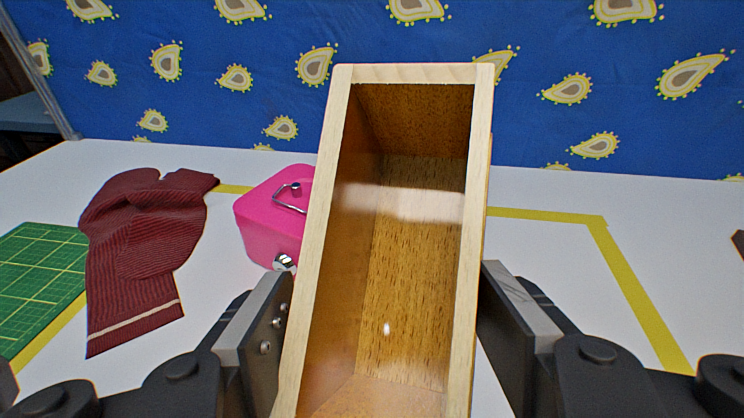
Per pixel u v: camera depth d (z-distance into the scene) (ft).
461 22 1.815
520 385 0.219
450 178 0.469
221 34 2.071
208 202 1.981
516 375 0.225
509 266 1.531
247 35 2.048
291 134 2.391
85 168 2.337
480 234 0.262
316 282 0.283
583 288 1.423
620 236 1.677
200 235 1.733
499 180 2.112
